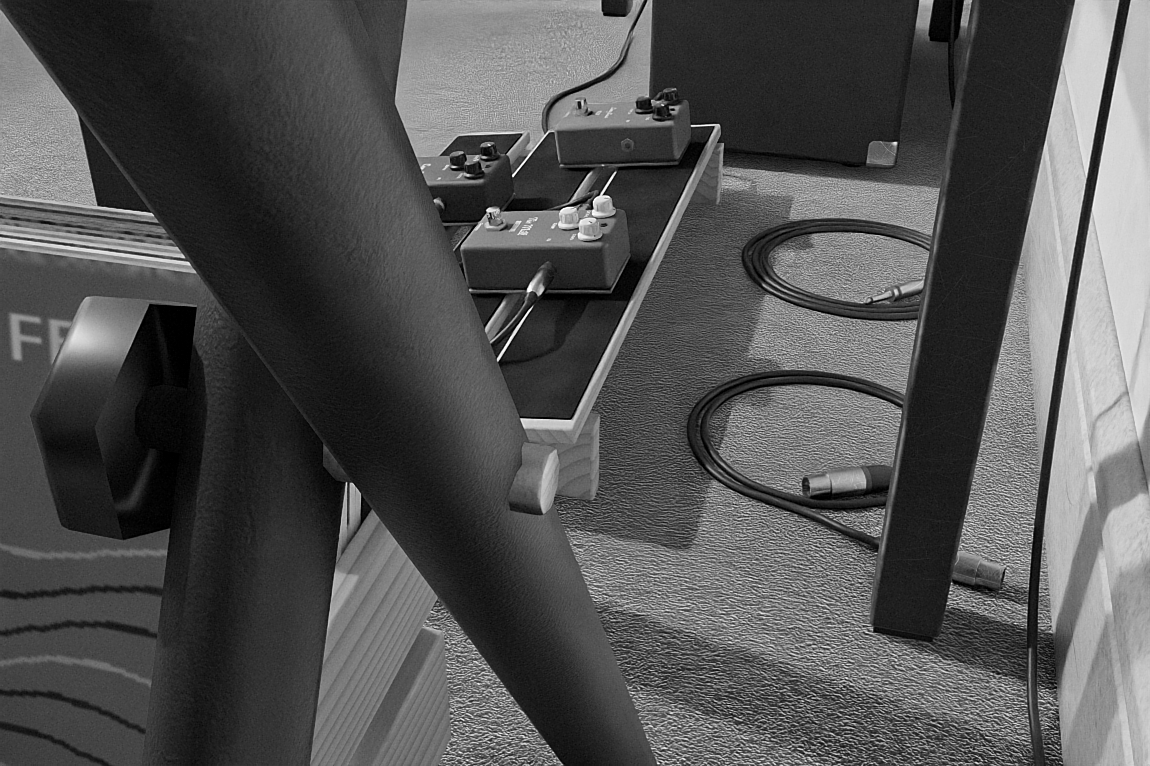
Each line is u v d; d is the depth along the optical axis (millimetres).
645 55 1652
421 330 131
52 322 410
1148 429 627
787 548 791
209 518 176
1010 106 550
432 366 137
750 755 648
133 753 454
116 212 429
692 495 837
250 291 117
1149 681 515
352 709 400
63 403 173
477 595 195
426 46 1685
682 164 1148
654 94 1302
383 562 408
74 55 89
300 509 178
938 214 588
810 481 823
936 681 693
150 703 183
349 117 105
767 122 1285
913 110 1472
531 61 1629
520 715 671
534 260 928
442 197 1071
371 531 412
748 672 699
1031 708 659
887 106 1244
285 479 176
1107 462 651
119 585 434
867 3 1199
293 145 100
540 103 1492
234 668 176
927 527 675
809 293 1071
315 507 180
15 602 448
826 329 1028
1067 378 802
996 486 846
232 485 175
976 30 537
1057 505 771
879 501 824
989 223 579
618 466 865
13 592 447
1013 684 691
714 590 757
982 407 629
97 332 178
